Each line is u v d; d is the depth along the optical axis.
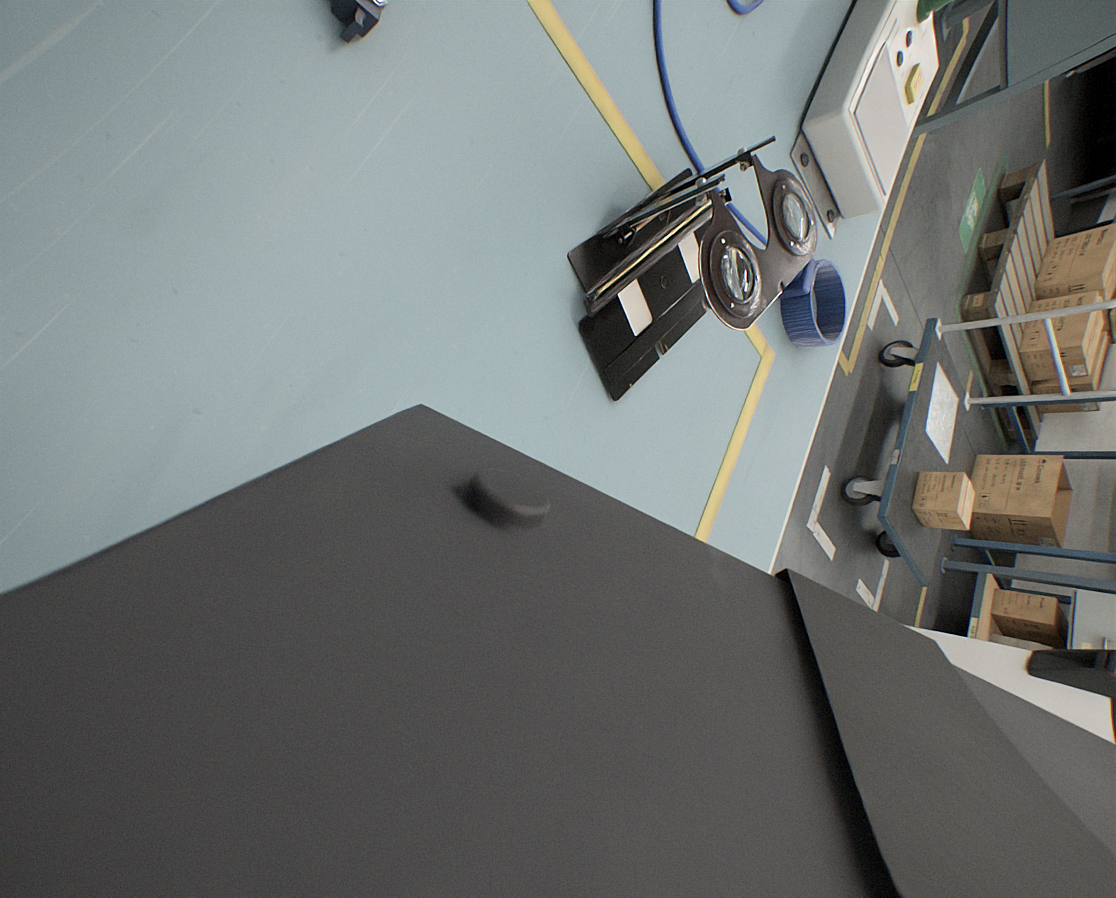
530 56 0.269
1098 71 4.471
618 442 0.311
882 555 2.615
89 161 0.169
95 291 0.170
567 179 0.285
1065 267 3.606
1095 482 3.625
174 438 0.182
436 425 0.055
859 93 0.415
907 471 2.229
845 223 0.483
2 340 0.159
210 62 0.188
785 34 0.414
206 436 0.188
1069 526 3.569
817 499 2.201
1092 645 2.662
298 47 0.204
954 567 3.100
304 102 0.206
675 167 0.338
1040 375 3.572
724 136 0.370
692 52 0.347
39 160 0.164
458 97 0.245
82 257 0.168
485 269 0.255
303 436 0.207
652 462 0.330
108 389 0.172
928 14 0.467
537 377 0.275
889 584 2.674
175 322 0.182
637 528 0.053
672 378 0.340
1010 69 2.327
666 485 0.338
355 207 0.218
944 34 2.853
